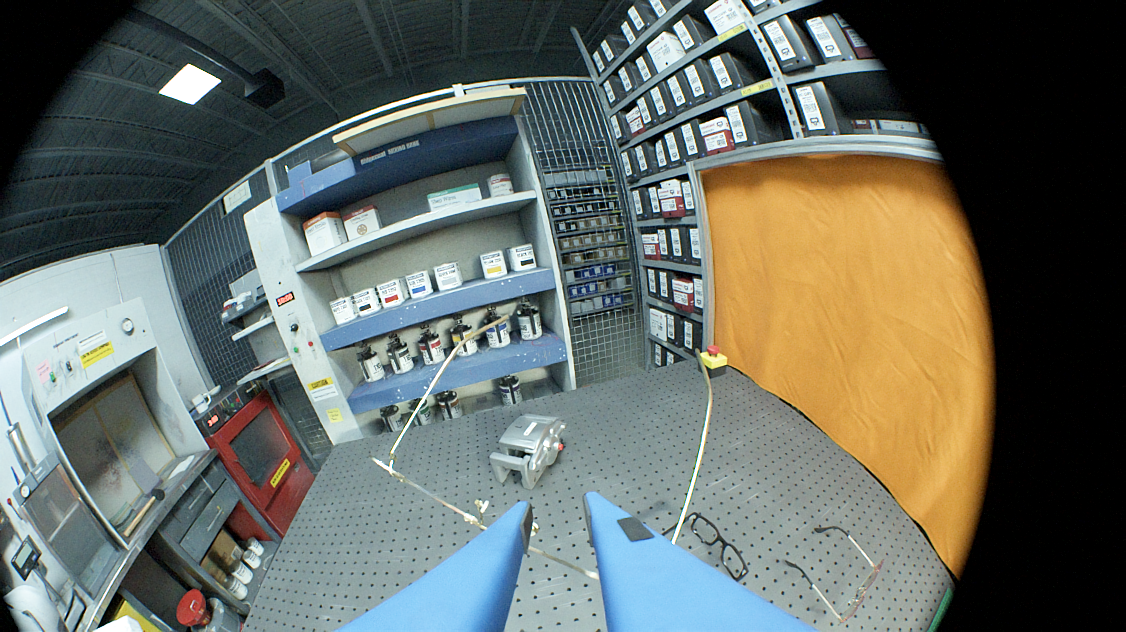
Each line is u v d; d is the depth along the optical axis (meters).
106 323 0.559
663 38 0.428
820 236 0.264
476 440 0.752
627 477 0.507
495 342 1.455
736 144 0.512
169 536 0.723
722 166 0.444
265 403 1.690
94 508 0.385
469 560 0.059
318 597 0.403
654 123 0.838
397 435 0.871
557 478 0.563
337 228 1.166
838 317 0.279
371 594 0.406
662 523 0.393
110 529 0.431
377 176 1.044
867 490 0.187
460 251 1.471
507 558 0.061
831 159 0.141
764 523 0.297
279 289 1.104
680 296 1.219
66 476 0.283
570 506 0.491
